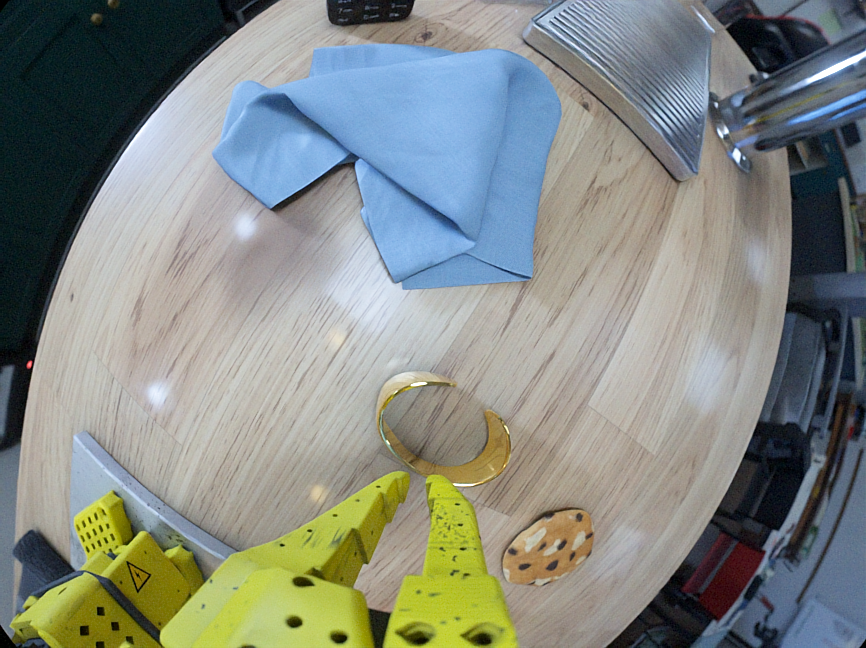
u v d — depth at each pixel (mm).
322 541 70
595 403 186
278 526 147
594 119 189
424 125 139
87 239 118
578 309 183
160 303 134
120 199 125
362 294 158
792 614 1151
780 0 751
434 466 162
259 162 135
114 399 125
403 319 162
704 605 740
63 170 538
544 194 179
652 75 177
